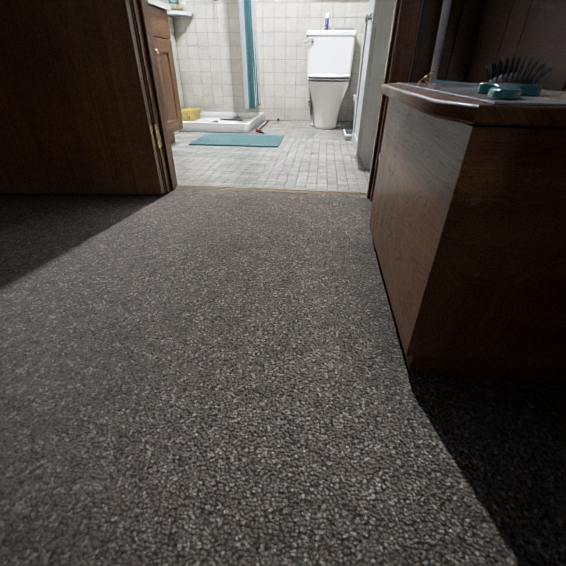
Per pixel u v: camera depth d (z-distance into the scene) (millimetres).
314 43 2987
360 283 872
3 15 1081
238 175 1729
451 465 474
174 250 1017
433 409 552
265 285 859
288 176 1721
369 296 823
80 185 1401
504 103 365
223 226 1172
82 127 1275
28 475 453
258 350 663
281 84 3369
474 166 405
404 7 1039
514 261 468
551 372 590
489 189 418
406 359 640
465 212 437
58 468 462
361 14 2998
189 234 1114
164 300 800
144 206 1333
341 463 475
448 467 472
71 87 1200
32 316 743
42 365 622
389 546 392
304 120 3532
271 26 3113
